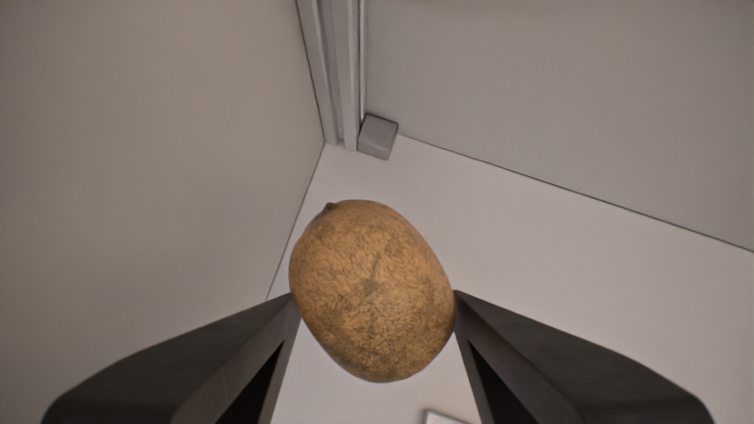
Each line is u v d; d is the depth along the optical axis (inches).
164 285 7.82
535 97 12.10
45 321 5.08
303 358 15.74
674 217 16.29
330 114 14.52
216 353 3.61
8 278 4.35
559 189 17.06
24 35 3.68
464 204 16.88
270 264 15.05
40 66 3.94
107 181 5.40
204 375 3.22
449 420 15.02
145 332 7.67
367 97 15.31
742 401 15.73
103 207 5.48
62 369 5.68
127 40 4.93
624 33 8.95
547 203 16.95
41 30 3.83
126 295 6.67
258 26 8.12
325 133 16.25
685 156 12.35
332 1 9.03
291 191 14.63
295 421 15.35
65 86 4.29
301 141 13.80
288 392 15.52
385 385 15.62
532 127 13.64
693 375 15.87
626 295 16.36
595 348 3.61
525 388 3.50
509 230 16.73
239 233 10.89
